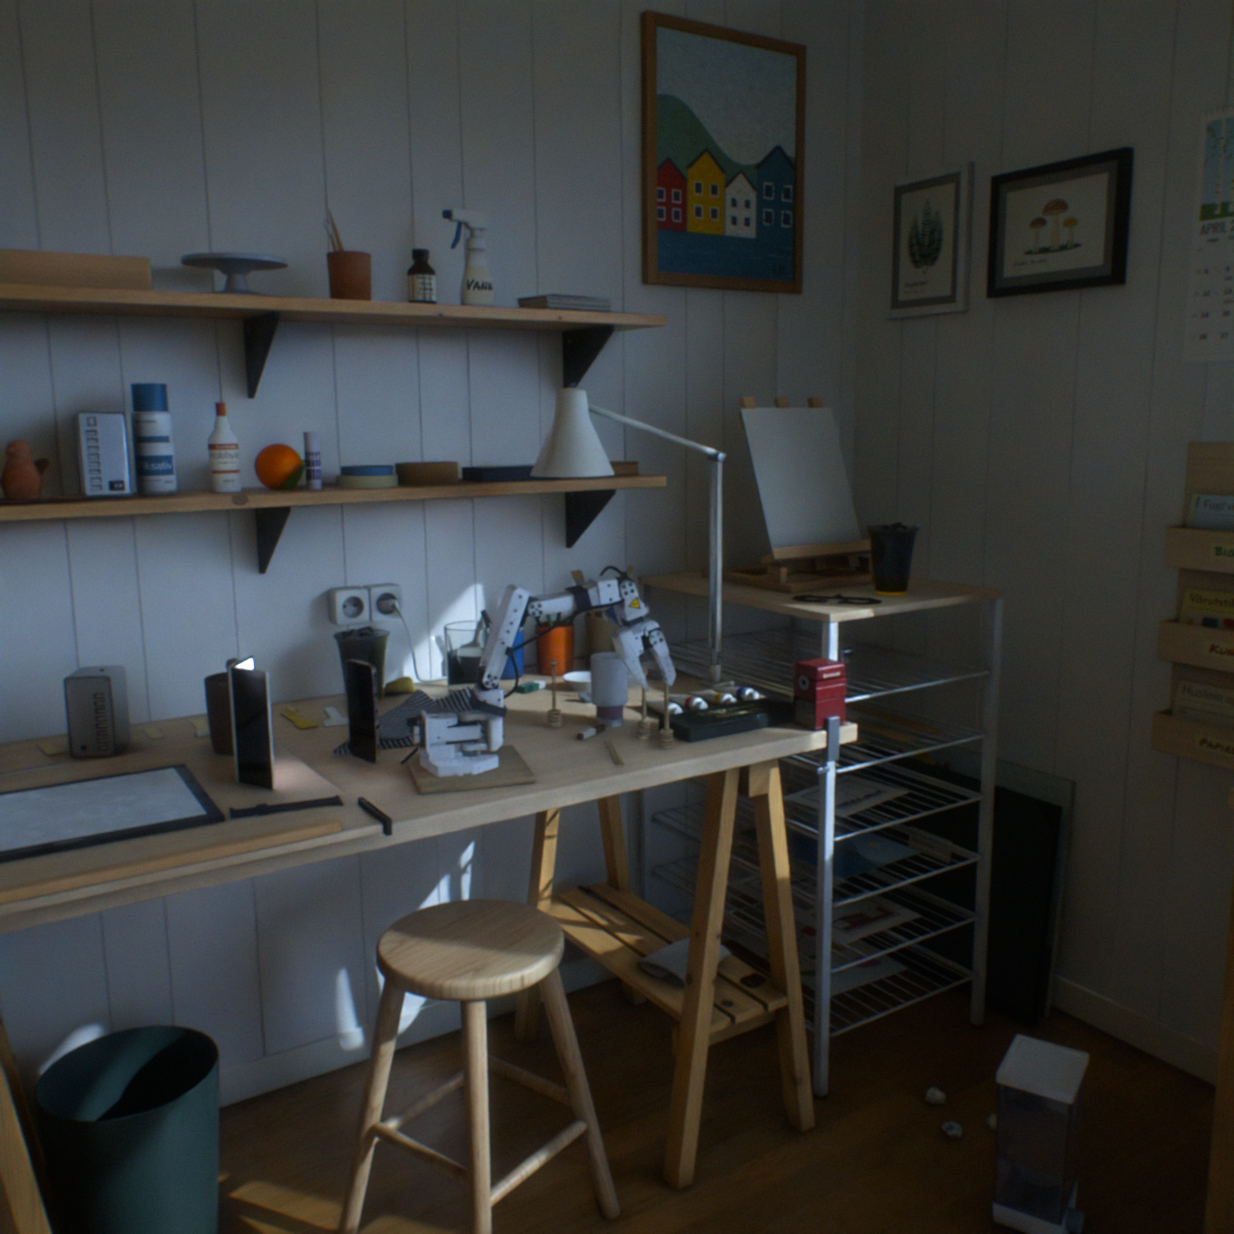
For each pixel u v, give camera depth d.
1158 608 2.104
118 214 1.782
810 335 2.595
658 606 2.460
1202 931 2.095
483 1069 1.558
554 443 1.829
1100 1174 1.858
